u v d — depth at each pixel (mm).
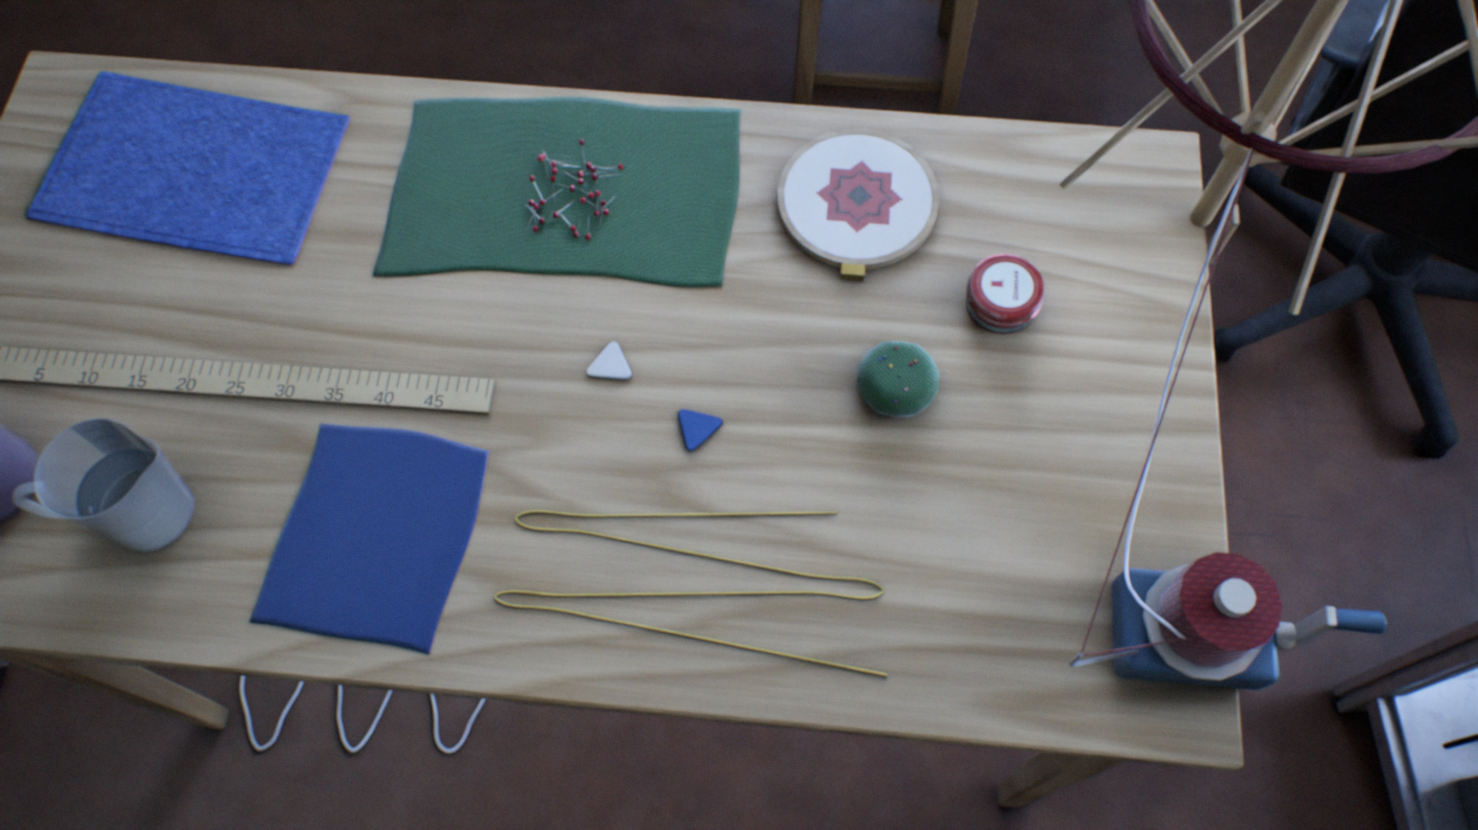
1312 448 1968
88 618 1076
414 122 1296
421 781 1765
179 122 1296
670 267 1218
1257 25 2333
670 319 1195
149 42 2343
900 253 1211
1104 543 1095
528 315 1199
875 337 1185
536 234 1237
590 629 1067
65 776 1773
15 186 1269
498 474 1129
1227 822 1730
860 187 1245
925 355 1138
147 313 1204
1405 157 898
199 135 1289
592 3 2373
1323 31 970
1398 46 1291
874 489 1119
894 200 1238
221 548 1102
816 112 1298
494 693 1045
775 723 1034
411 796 1756
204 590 1086
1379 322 2062
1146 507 1109
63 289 1217
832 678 1047
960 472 1125
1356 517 1918
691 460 1133
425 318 1199
